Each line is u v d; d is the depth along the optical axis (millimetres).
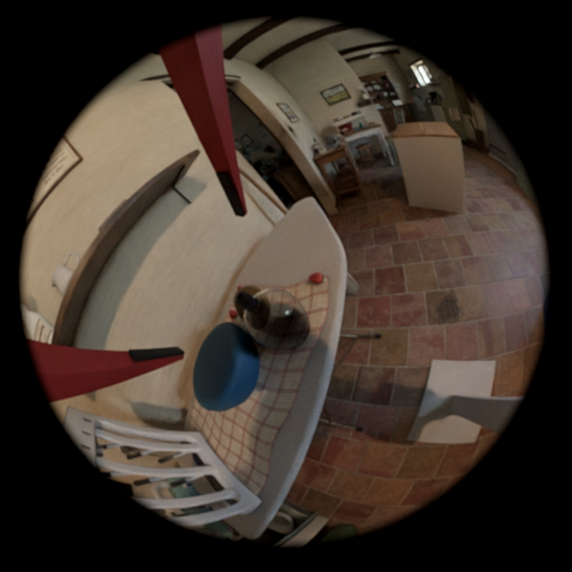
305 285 342
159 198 390
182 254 468
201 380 265
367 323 1018
